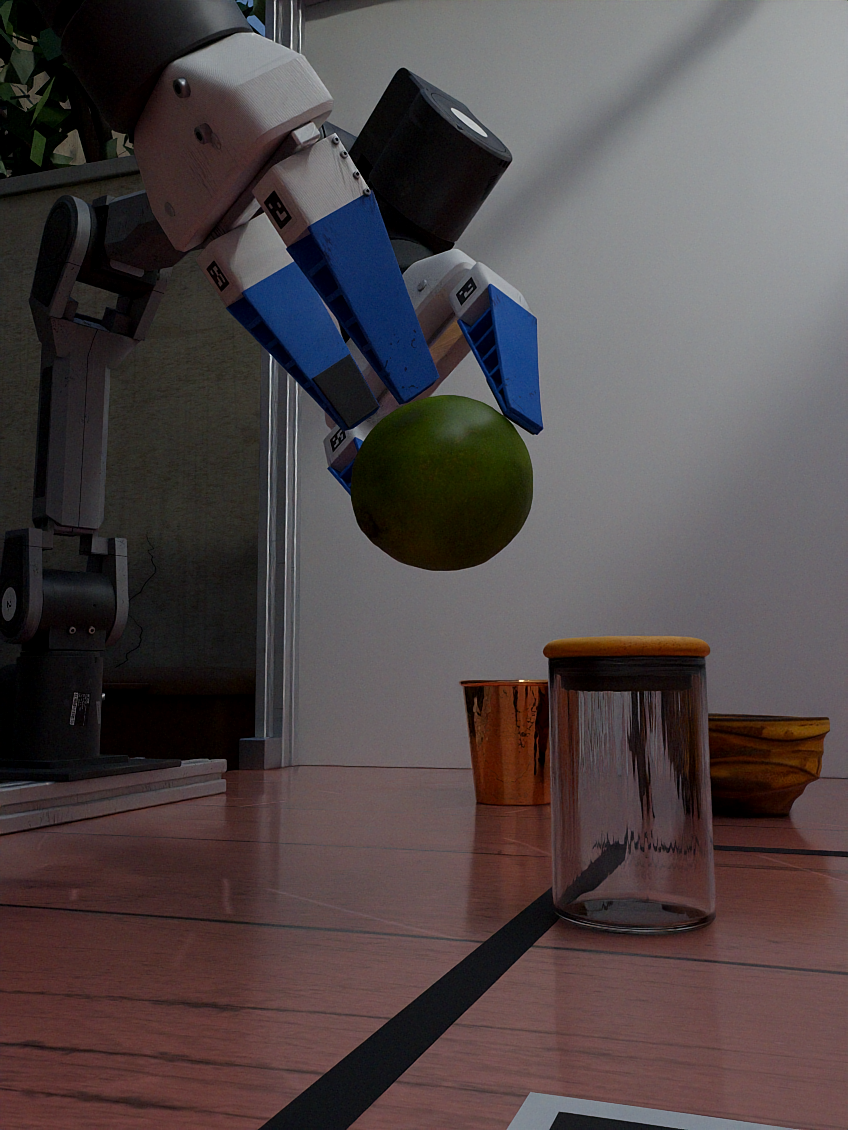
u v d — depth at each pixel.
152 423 2.753
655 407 1.147
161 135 0.367
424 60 1.297
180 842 0.620
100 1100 0.232
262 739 1.175
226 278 0.404
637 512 1.140
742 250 1.135
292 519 1.267
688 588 1.112
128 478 2.757
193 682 1.846
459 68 1.280
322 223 0.343
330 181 0.345
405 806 0.801
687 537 1.119
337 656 1.242
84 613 0.786
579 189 1.208
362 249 0.354
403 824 0.694
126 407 2.786
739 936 0.380
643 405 1.152
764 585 1.086
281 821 0.714
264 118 0.327
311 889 0.471
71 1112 0.226
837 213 1.106
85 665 0.780
